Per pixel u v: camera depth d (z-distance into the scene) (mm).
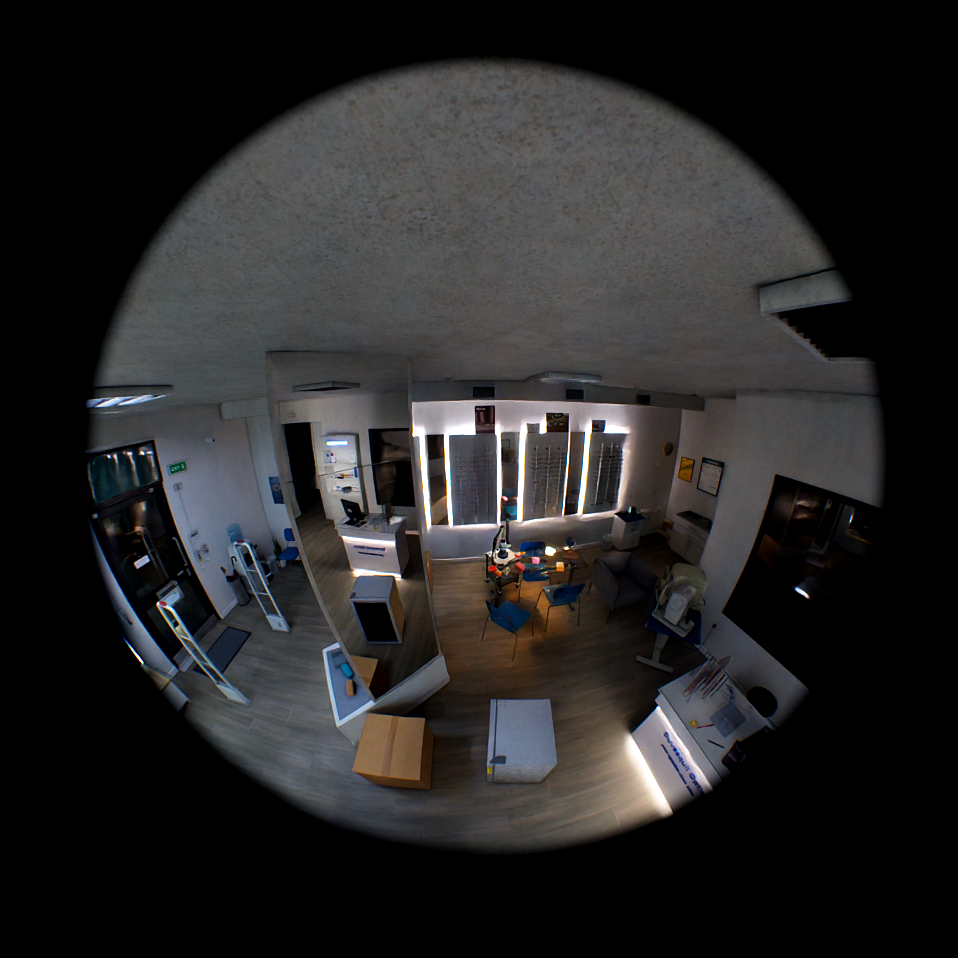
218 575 2289
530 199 229
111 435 922
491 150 152
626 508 4611
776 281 236
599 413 4052
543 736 1024
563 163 162
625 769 986
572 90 73
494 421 3771
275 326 571
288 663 1886
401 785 925
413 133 123
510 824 693
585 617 2915
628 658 2152
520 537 4393
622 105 76
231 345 612
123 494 1047
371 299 535
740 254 220
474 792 962
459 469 3852
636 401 3478
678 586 2062
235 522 2848
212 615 1984
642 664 2025
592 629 2690
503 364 1787
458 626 2877
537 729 1077
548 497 4178
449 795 927
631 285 439
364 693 1468
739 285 304
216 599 2130
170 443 1740
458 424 3781
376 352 1172
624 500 4555
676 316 555
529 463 3986
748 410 1701
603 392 3377
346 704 1328
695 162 108
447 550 4258
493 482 3977
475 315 725
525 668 2229
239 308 393
